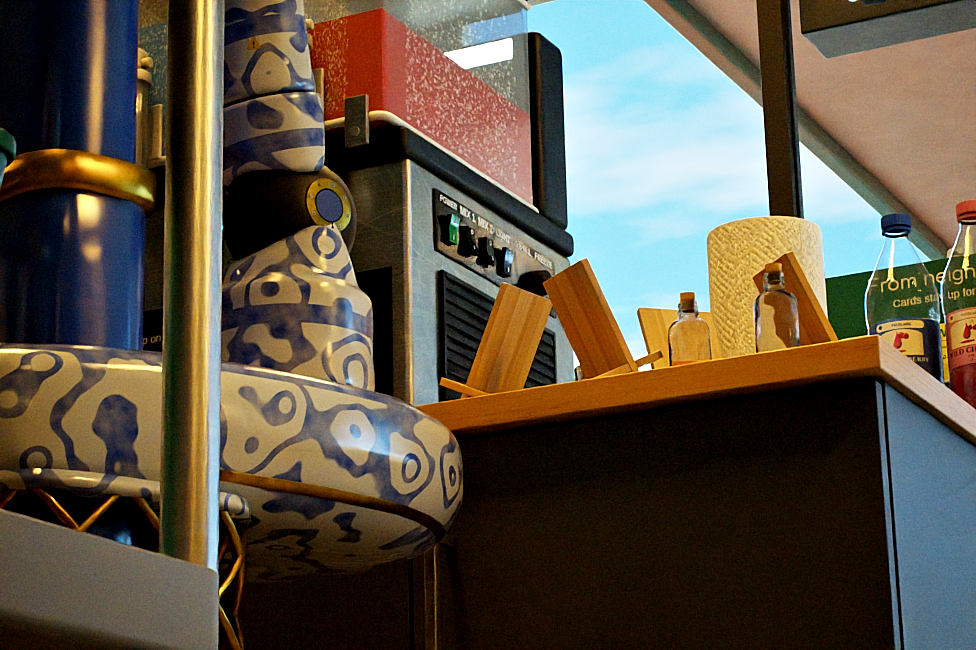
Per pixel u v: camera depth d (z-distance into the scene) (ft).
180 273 3.367
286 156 6.451
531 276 8.798
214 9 3.499
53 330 5.729
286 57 6.527
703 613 6.734
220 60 3.490
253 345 6.268
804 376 6.707
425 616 6.981
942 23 15.205
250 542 6.105
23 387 5.495
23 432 5.473
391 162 8.109
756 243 7.874
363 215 8.103
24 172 5.843
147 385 5.640
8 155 3.449
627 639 6.819
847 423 6.683
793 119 15.024
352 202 6.571
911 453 6.867
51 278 5.767
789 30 15.286
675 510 6.853
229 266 6.473
